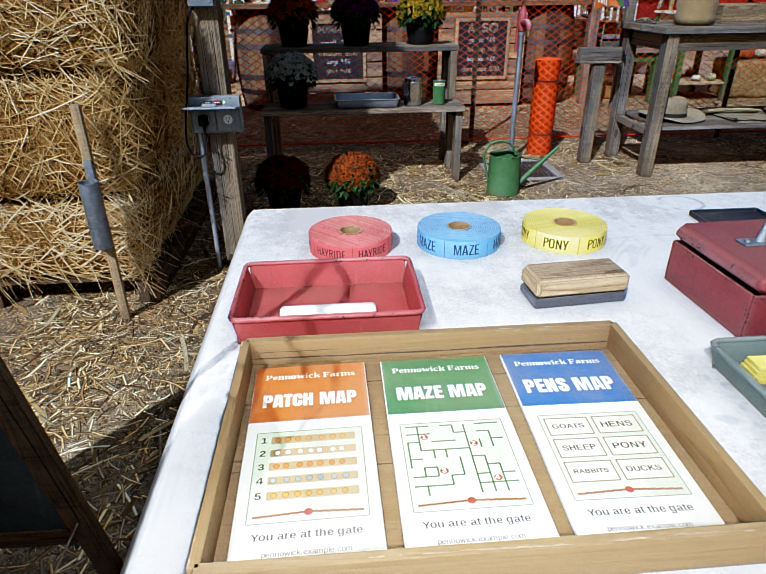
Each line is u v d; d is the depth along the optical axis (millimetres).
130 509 1340
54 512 994
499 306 659
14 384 796
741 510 387
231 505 405
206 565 334
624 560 352
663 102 3395
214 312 671
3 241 2039
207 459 450
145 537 387
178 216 2756
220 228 2898
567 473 424
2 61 1795
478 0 3910
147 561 371
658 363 558
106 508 1343
